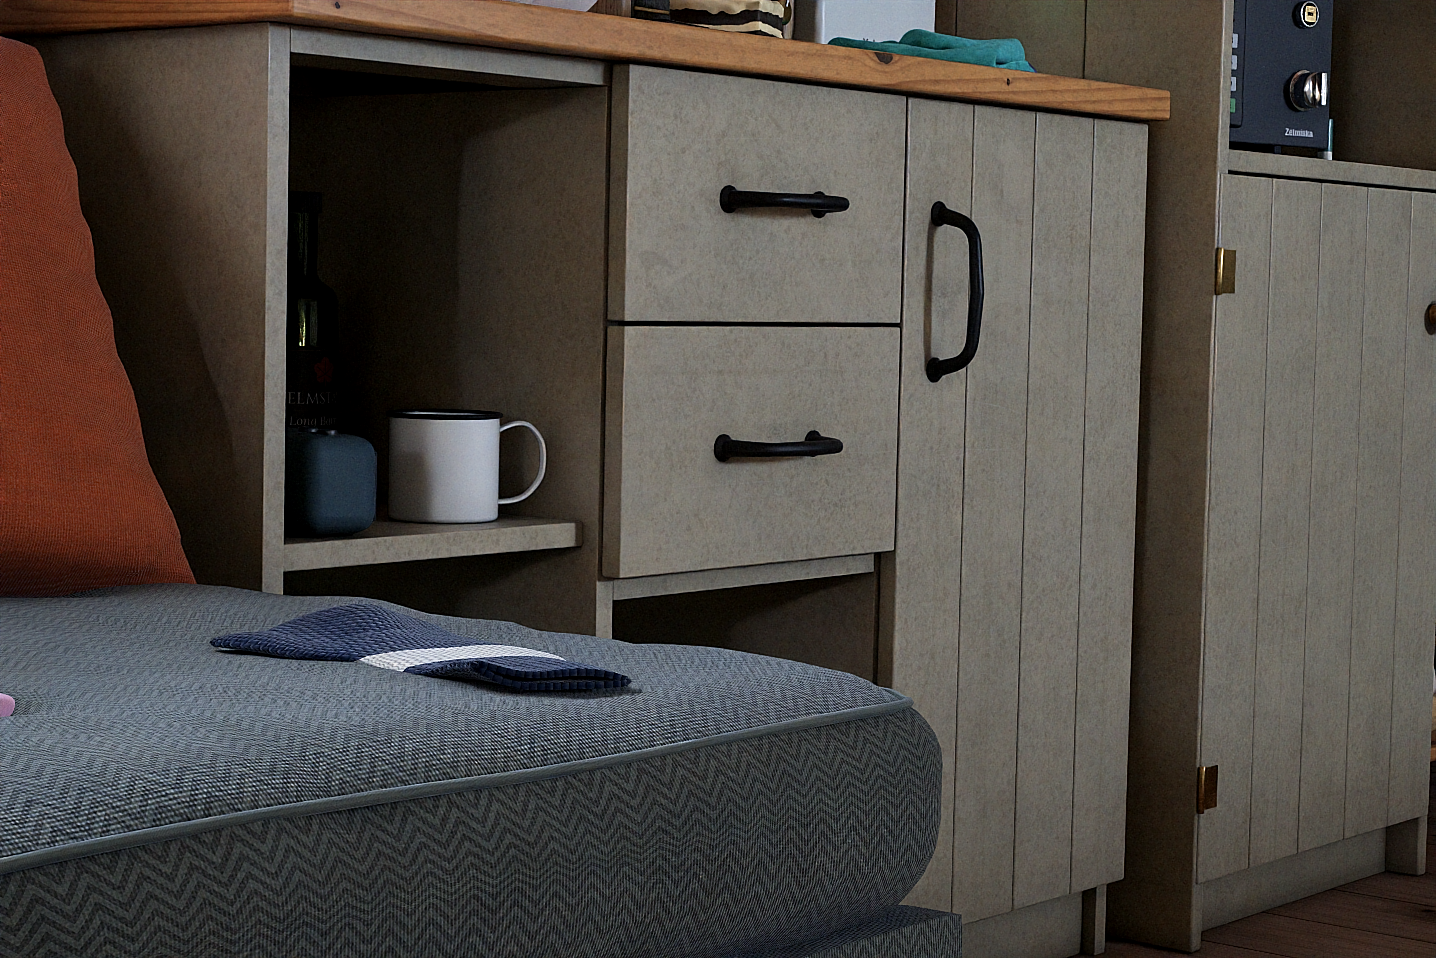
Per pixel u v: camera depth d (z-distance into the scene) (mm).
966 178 2290
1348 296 2738
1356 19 2955
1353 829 2817
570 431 2006
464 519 1956
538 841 1090
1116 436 2498
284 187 1744
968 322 2241
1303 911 2769
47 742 1008
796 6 2524
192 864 964
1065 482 2437
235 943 968
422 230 2096
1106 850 2528
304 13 1703
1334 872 2878
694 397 2036
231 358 1760
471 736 1108
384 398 2129
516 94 2028
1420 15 2908
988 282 2324
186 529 1795
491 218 2049
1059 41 2631
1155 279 2574
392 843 1038
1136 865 2610
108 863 941
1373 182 2773
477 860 1065
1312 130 2787
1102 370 2473
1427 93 2906
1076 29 2619
